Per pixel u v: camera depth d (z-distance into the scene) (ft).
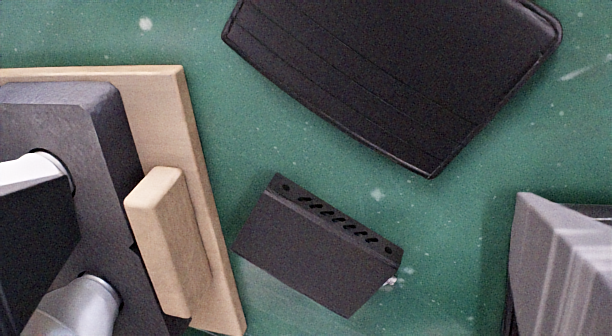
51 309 0.793
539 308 0.171
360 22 0.623
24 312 0.217
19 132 0.785
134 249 0.851
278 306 0.968
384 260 0.779
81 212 0.837
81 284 0.891
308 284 0.851
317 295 0.858
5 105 0.764
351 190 0.781
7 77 0.834
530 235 0.185
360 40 0.635
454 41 0.601
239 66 0.727
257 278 0.944
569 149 0.645
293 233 0.801
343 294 0.839
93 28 0.765
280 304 0.963
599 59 0.575
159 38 0.741
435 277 0.821
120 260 0.871
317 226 0.780
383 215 0.788
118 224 0.822
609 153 0.630
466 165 0.703
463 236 0.765
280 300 0.957
